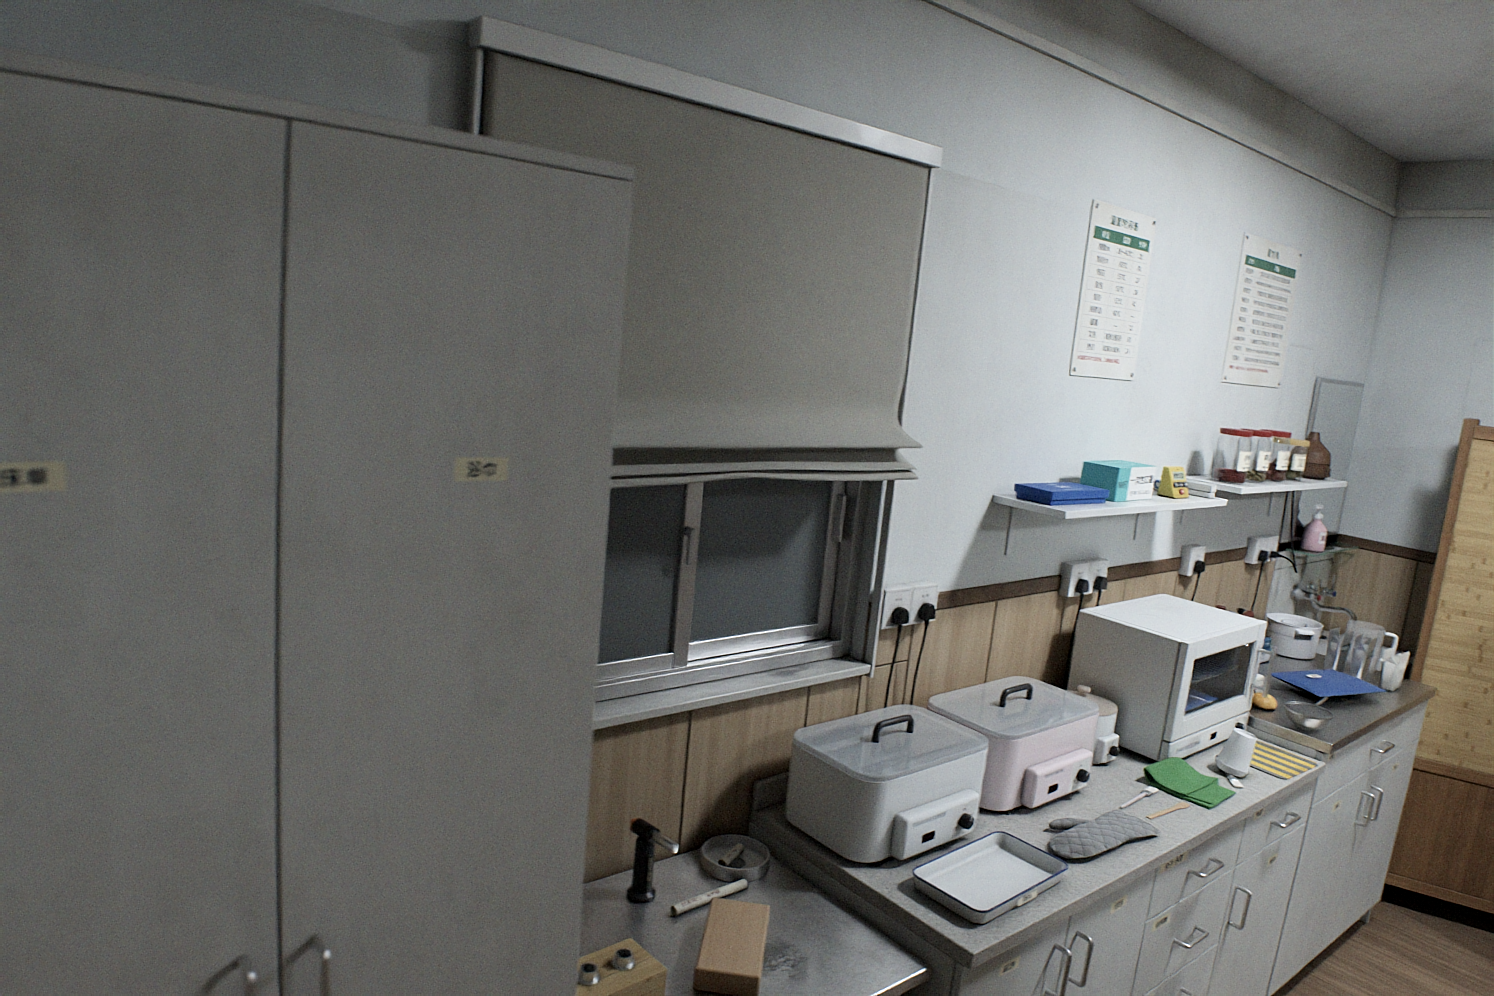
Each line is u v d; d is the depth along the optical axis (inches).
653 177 60.84
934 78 76.10
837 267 71.84
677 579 72.01
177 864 34.71
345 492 36.15
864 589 83.06
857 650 83.93
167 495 32.39
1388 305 141.36
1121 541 107.10
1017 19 80.85
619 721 67.28
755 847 75.12
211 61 45.82
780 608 80.99
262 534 34.57
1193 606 105.52
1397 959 118.27
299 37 48.02
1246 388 119.46
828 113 67.84
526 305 39.26
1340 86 107.38
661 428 63.94
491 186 37.41
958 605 90.55
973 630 92.64
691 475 64.14
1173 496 100.24
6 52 27.31
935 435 84.10
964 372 84.95
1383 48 93.47
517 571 41.28
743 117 64.18
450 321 37.43
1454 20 83.80
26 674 30.67
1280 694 112.20
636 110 59.19
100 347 30.35
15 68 27.54
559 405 41.04
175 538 32.79
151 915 34.43
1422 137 123.83
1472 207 132.30
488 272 38.00
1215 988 92.23
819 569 82.98
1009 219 84.93
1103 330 96.90
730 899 68.66
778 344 69.67
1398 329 140.47
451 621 39.81
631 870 71.14
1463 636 123.24
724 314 66.29
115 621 32.07
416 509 38.00
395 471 37.20
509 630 41.56
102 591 31.66
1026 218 86.37
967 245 82.13
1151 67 94.29
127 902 33.83
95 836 32.81
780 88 67.10
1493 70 95.03
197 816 34.87
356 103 50.35
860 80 71.43
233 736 35.19
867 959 63.20
